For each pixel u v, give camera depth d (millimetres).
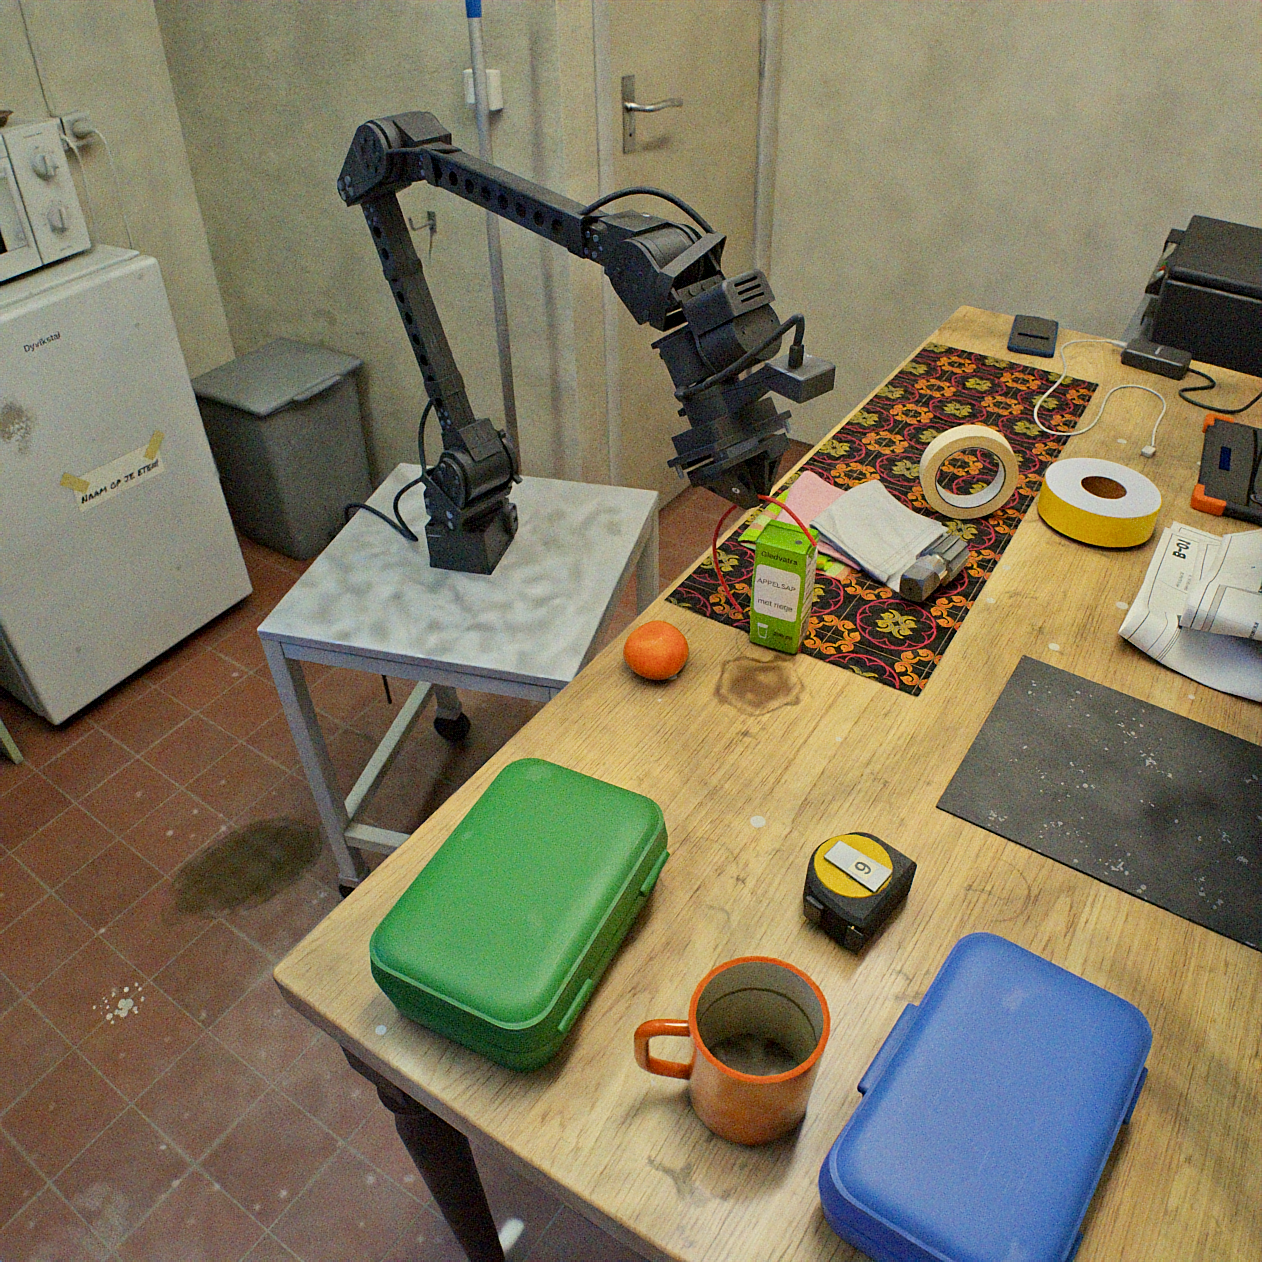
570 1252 1179
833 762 826
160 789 1817
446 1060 620
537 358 2037
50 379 1645
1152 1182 540
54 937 1548
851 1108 590
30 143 1585
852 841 710
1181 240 1718
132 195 2223
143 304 1752
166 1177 1242
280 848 1703
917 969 667
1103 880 717
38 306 1579
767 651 941
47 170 1607
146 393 1826
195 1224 1194
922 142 2191
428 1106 625
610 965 677
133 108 2138
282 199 2200
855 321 2549
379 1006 651
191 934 1561
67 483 1743
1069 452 1247
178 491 1969
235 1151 1276
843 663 922
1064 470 1118
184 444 1943
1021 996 567
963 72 2051
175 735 1933
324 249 2215
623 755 837
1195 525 1109
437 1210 1221
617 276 847
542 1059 602
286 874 1658
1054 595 1004
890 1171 489
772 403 877
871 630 960
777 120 2350
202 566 2089
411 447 2435
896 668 915
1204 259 1610
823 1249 523
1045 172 2075
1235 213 1897
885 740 844
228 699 2017
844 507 1076
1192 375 1449
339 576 1313
